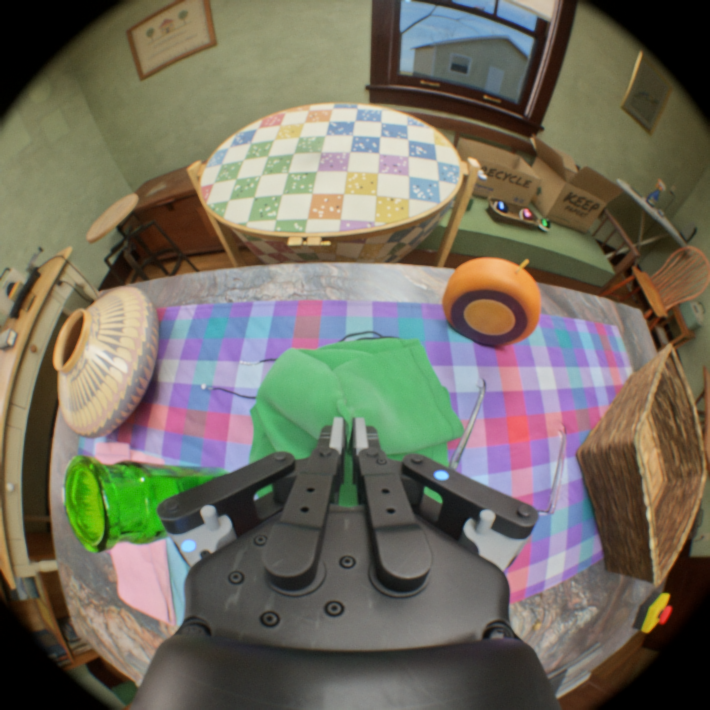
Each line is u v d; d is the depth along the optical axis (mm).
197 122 862
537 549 195
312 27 439
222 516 65
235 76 648
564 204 790
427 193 404
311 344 307
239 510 71
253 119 937
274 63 622
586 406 268
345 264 362
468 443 257
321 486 71
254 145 421
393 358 264
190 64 481
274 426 202
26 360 360
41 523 409
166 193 928
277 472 85
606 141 610
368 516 63
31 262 402
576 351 305
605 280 900
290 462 91
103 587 137
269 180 416
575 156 840
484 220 854
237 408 273
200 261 1387
